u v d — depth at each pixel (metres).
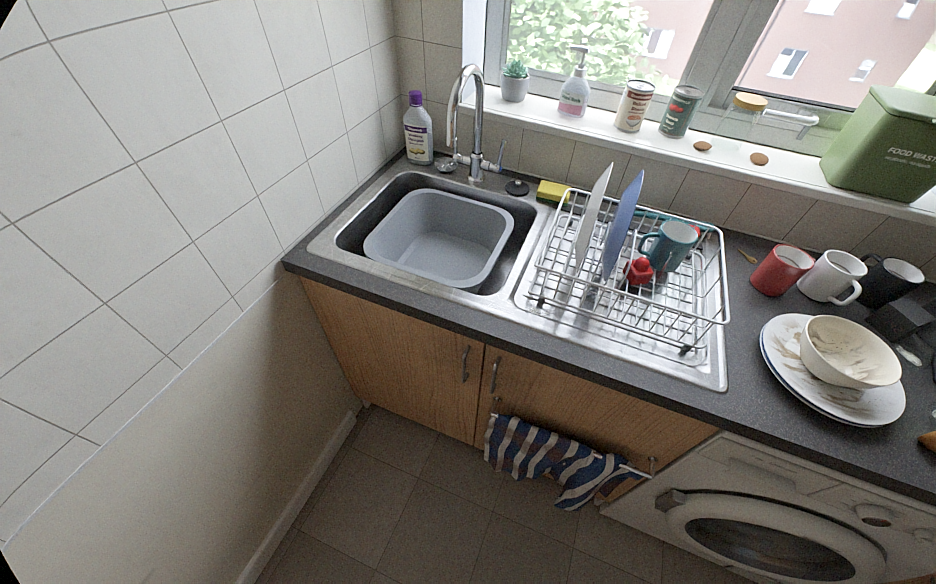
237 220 0.712
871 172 0.815
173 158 0.572
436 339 0.873
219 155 0.638
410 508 1.314
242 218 0.721
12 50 0.386
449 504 1.330
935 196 0.866
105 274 0.536
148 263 0.585
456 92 0.775
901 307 0.768
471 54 1.005
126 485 0.670
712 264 0.909
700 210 1.012
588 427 0.905
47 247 0.469
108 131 0.489
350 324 0.988
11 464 0.500
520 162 1.114
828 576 0.904
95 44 0.451
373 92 0.976
